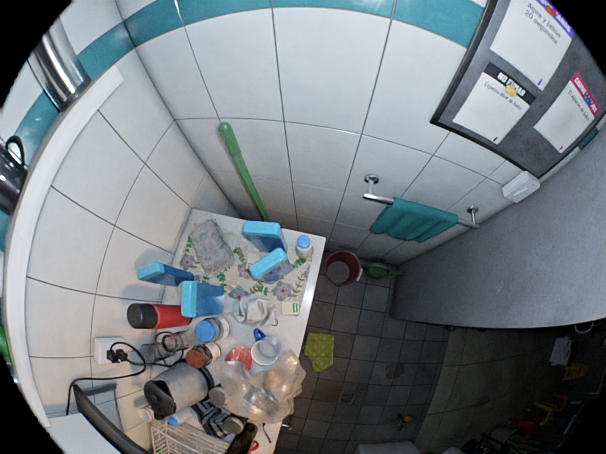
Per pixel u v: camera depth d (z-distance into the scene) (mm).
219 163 726
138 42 211
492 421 903
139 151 410
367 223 954
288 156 621
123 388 344
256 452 427
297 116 455
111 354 287
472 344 1299
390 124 411
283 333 604
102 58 153
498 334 1301
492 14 80
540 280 307
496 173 409
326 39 253
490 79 197
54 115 108
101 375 268
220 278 658
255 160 670
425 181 561
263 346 581
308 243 591
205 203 842
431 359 1287
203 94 408
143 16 145
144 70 297
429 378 1228
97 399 208
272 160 653
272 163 670
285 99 409
